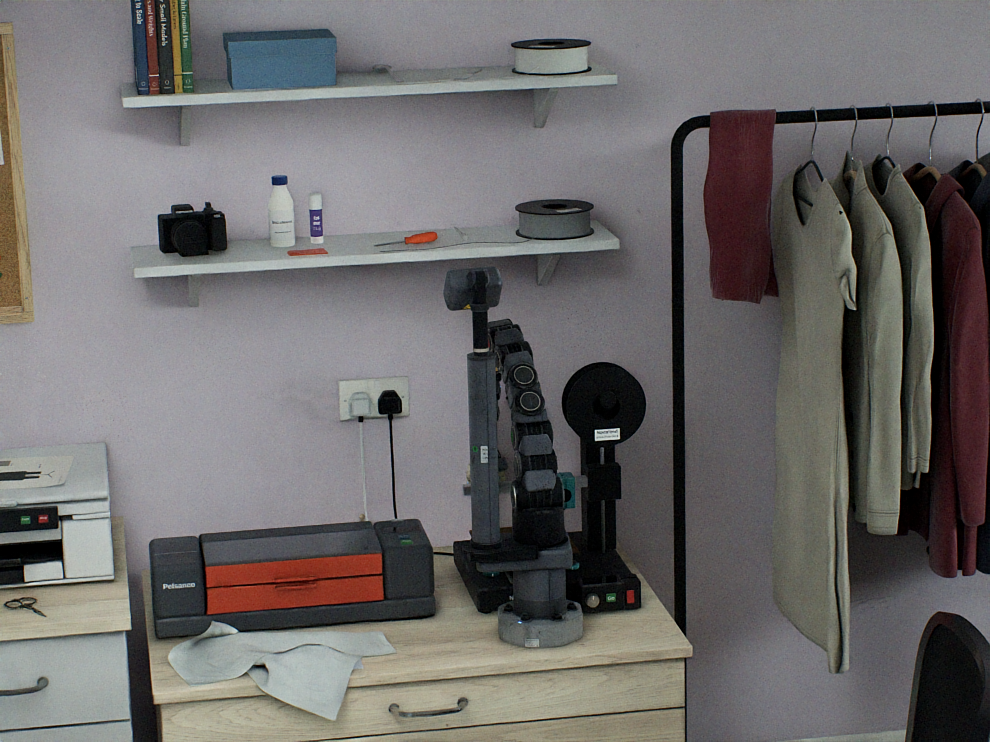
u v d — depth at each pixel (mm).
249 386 5006
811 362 4861
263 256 4763
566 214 4845
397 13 4880
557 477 4553
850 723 5435
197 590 4613
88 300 4904
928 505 5094
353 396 5020
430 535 5152
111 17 4781
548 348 5102
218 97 4636
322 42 4677
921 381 4712
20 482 4632
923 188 4961
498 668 4477
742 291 4819
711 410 5200
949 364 4775
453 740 4508
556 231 4857
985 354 4729
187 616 4624
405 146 4946
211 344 4971
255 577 4628
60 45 4776
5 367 4906
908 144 5139
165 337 4950
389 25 4883
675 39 4995
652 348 5143
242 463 5041
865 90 5094
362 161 4938
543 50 4771
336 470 5081
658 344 5144
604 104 5000
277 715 4434
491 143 4977
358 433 5071
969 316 4692
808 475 4925
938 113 4833
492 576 4765
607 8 4954
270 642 4572
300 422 5043
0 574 4529
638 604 4723
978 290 4685
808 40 5046
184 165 4875
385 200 4965
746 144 4766
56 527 4516
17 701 4431
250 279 4953
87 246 4878
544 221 4856
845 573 4811
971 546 4854
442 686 4478
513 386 4578
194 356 4970
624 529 5228
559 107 4985
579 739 4553
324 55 4688
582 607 4703
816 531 4920
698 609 5303
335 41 4681
